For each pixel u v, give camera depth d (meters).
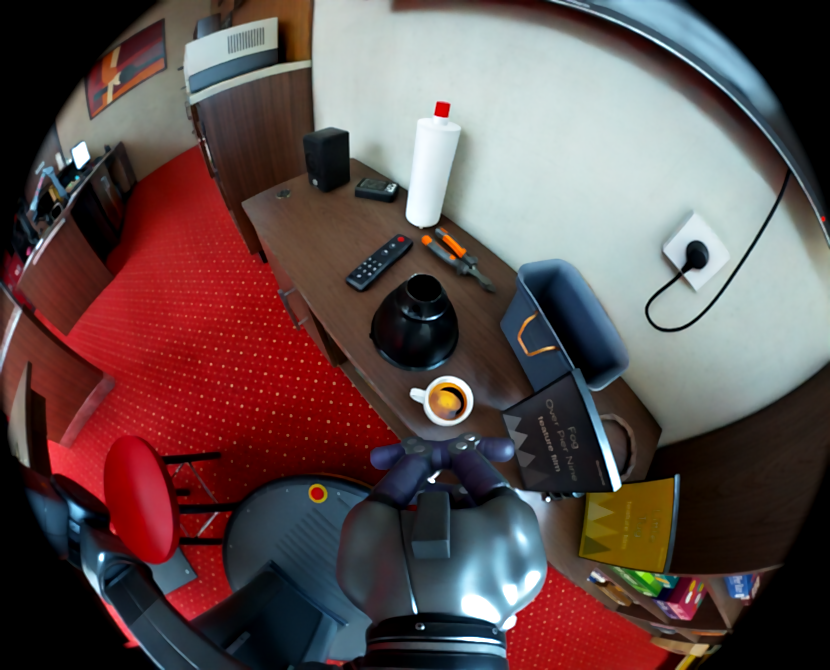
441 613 0.062
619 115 0.214
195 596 0.378
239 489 0.683
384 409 0.842
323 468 0.785
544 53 0.214
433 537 0.081
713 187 0.160
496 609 0.066
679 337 0.326
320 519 0.504
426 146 0.403
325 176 0.570
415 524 0.090
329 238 0.532
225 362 0.892
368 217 0.581
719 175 0.140
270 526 0.466
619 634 0.415
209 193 1.429
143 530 0.226
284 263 0.485
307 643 0.222
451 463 0.179
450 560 0.080
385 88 0.472
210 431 0.753
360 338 0.430
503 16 0.190
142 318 0.887
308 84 0.611
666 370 0.376
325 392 0.913
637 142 0.222
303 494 0.526
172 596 0.318
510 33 0.214
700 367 0.303
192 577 0.422
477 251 0.571
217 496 0.645
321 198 0.602
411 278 0.358
